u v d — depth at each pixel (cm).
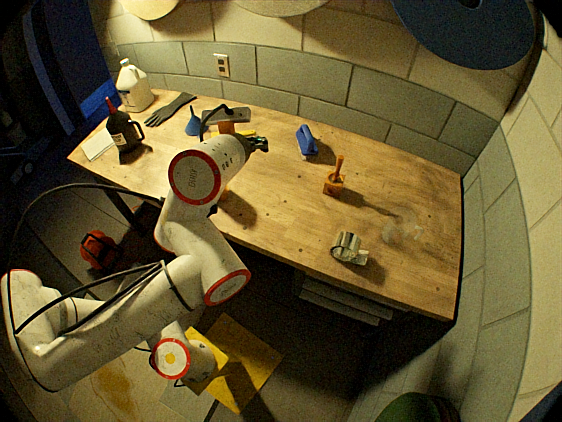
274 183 91.5
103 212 192.7
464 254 76.8
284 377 131.6
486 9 36.5
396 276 72.6
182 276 32.5
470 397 39.2
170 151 101.5
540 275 34.3
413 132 93.2
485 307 52.7
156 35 99.9
